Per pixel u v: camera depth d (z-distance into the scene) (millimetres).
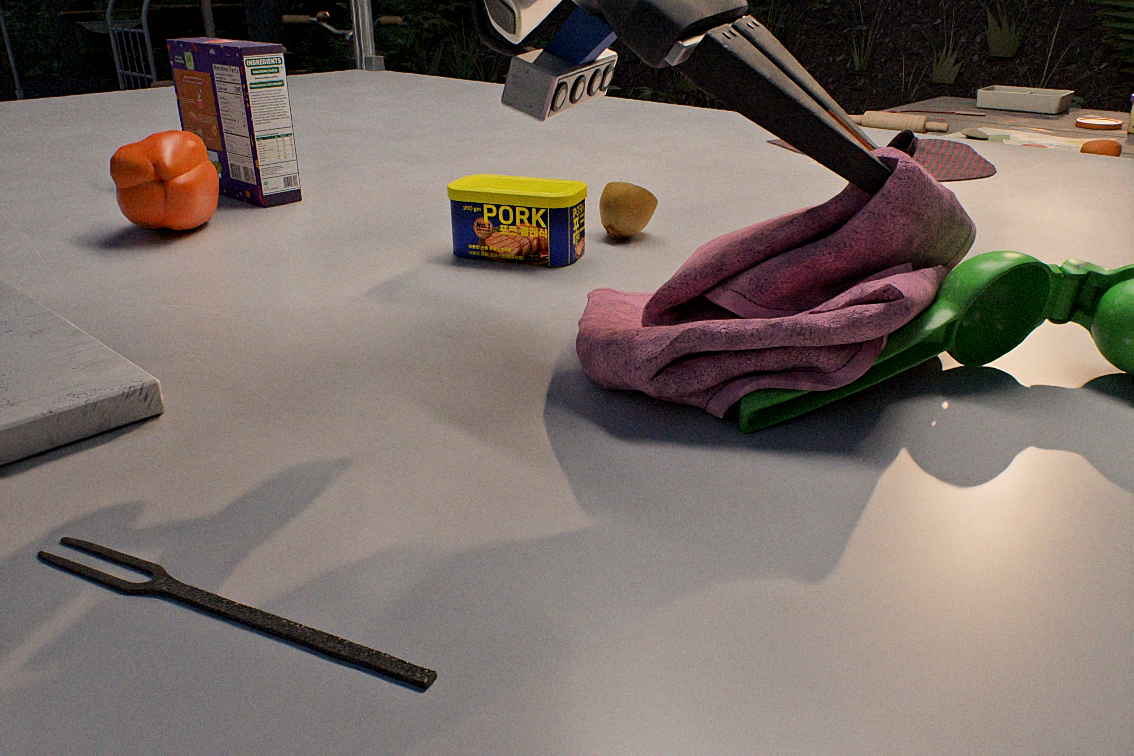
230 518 342
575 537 330
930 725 248
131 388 407
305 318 535
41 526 337
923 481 365
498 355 484
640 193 667
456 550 323
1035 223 726
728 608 293
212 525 337
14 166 946
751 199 803
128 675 266
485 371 465
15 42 9924
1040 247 665
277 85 755
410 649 276
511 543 326
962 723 248
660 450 389
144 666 270
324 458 383
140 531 334
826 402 414
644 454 385
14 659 273
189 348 494
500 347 494
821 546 324
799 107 416
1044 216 746
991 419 414
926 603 295
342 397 437
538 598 298
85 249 667
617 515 343
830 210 443
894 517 341
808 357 400
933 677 264
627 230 675
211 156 813
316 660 272
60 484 365
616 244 675
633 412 422
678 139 1080
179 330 518
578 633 282
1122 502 350
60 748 241
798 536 330
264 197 775
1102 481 364
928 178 436
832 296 454
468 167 934
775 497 354
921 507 347
